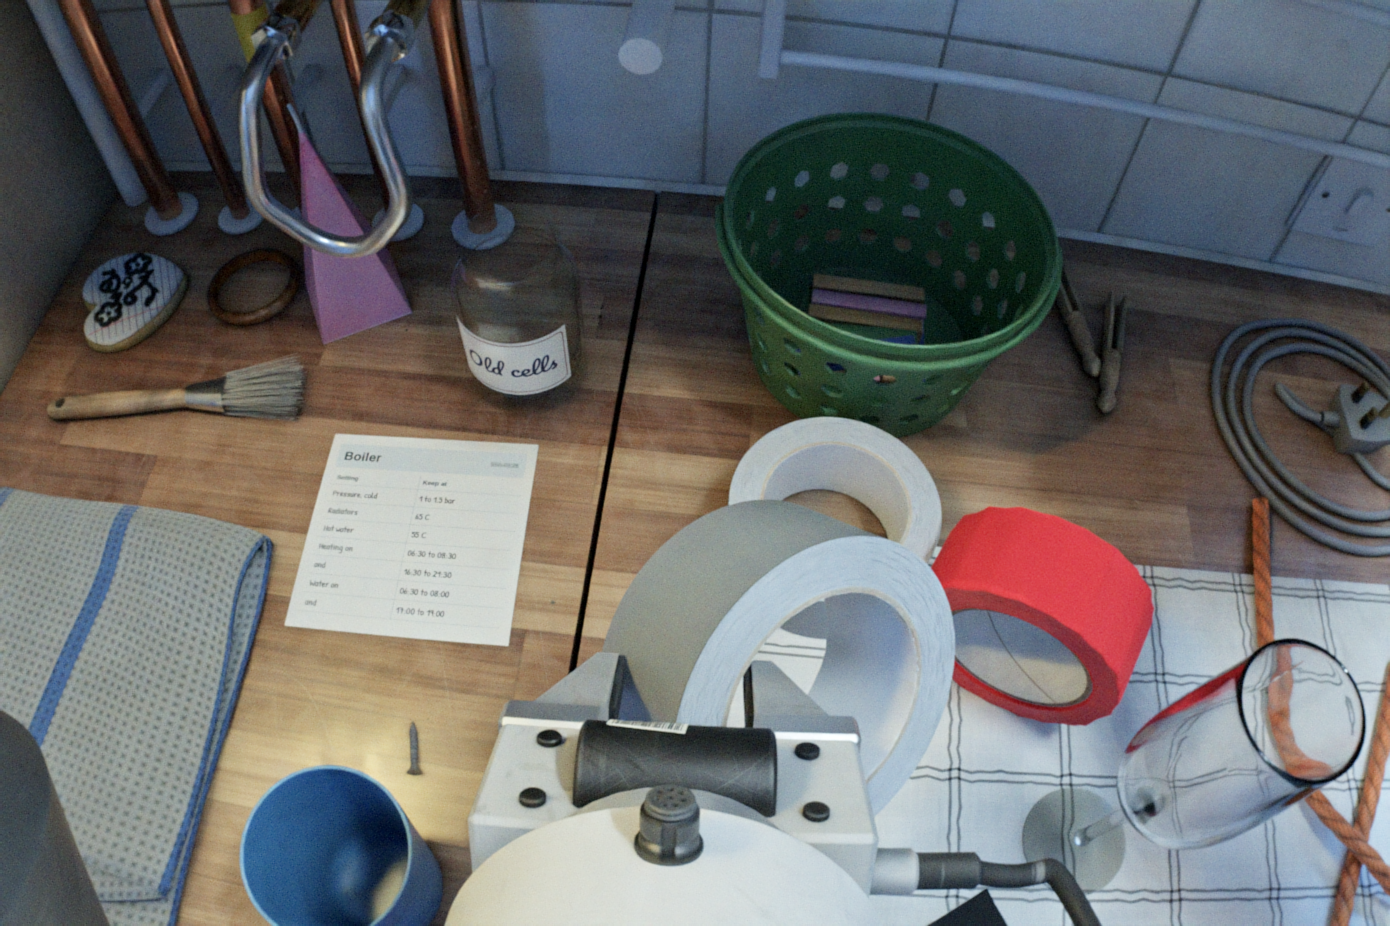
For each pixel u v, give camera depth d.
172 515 0.534
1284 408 0.624
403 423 0.597
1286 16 0.518
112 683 0.481
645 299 0.655
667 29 0.458
